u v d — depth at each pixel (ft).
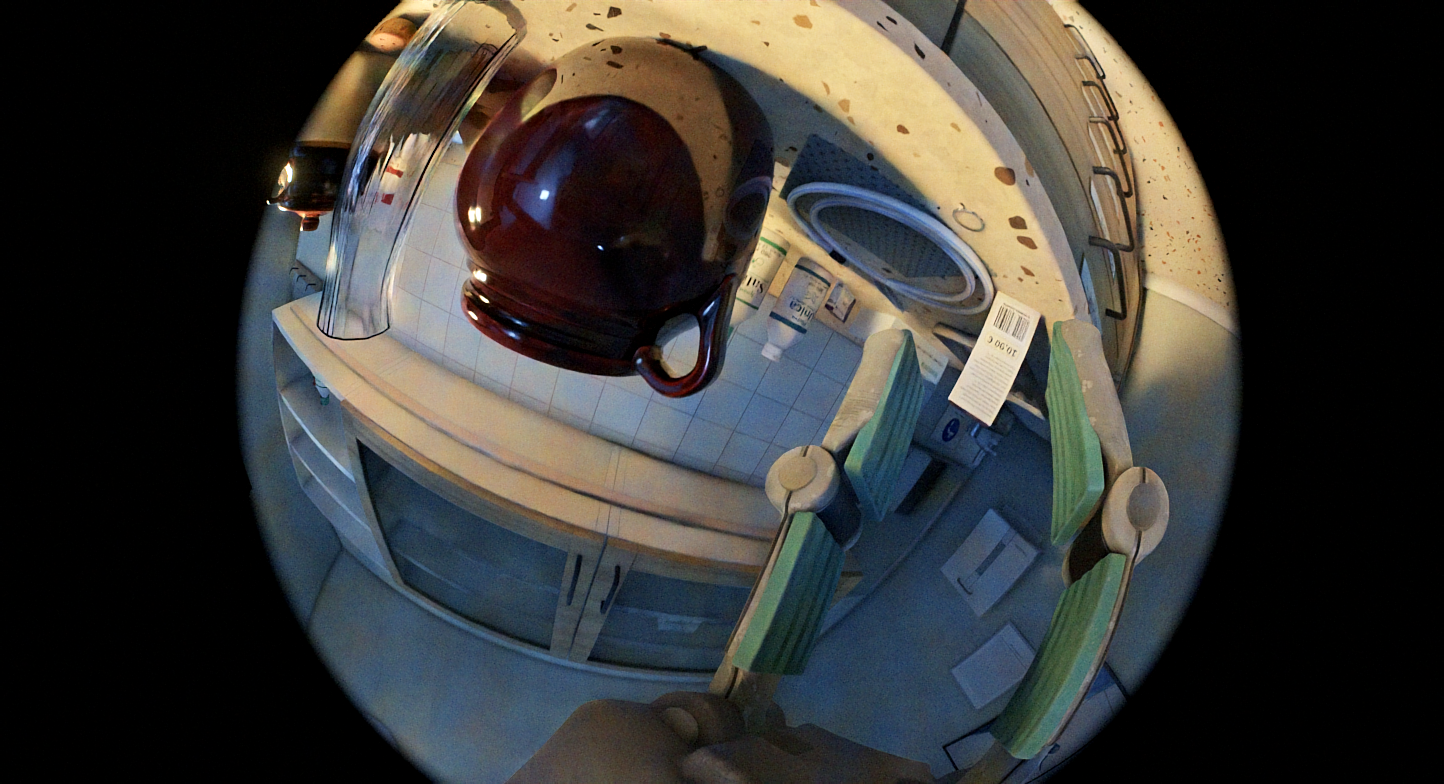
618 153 0.300
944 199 0.432
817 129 0.442
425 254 1.336
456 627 2.671
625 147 0.300
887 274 1.071
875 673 3.033
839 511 0.189
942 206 0.457
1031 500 2.483
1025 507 2.522
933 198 0.452
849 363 2.352
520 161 0.265
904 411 0.228
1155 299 1.138
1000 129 0.236
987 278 0.552
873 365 0.234
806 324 1.655
